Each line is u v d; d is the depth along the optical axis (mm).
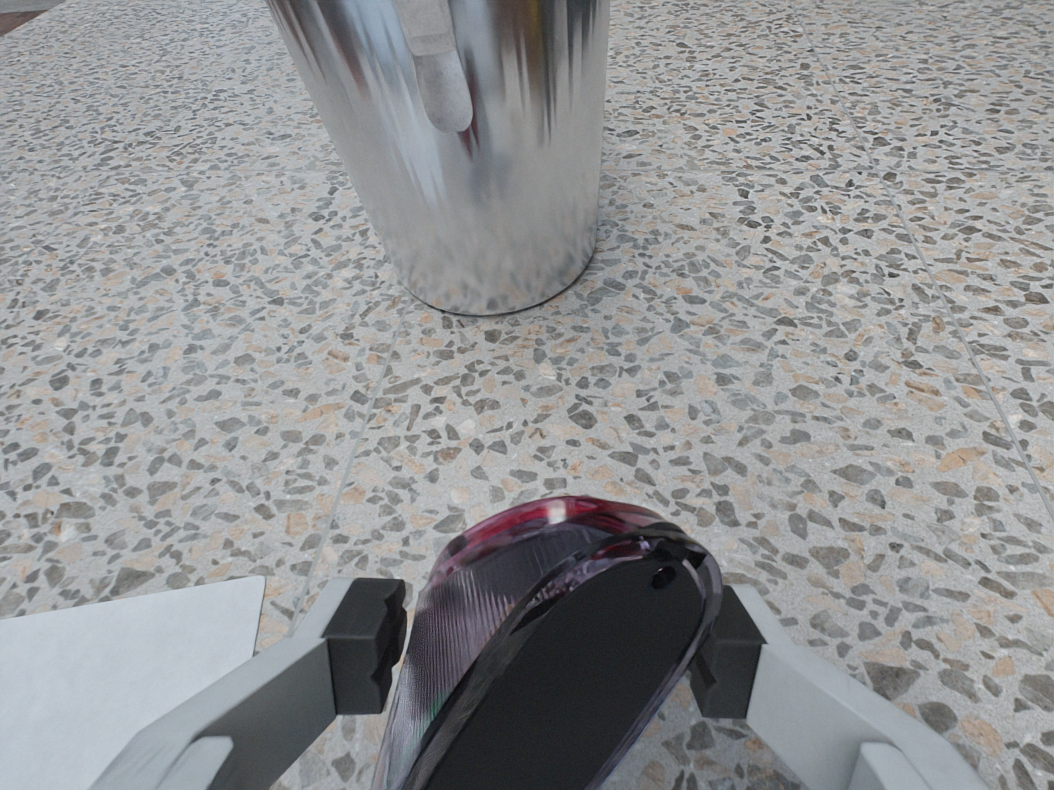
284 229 274
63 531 177
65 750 137
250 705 61
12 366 228
